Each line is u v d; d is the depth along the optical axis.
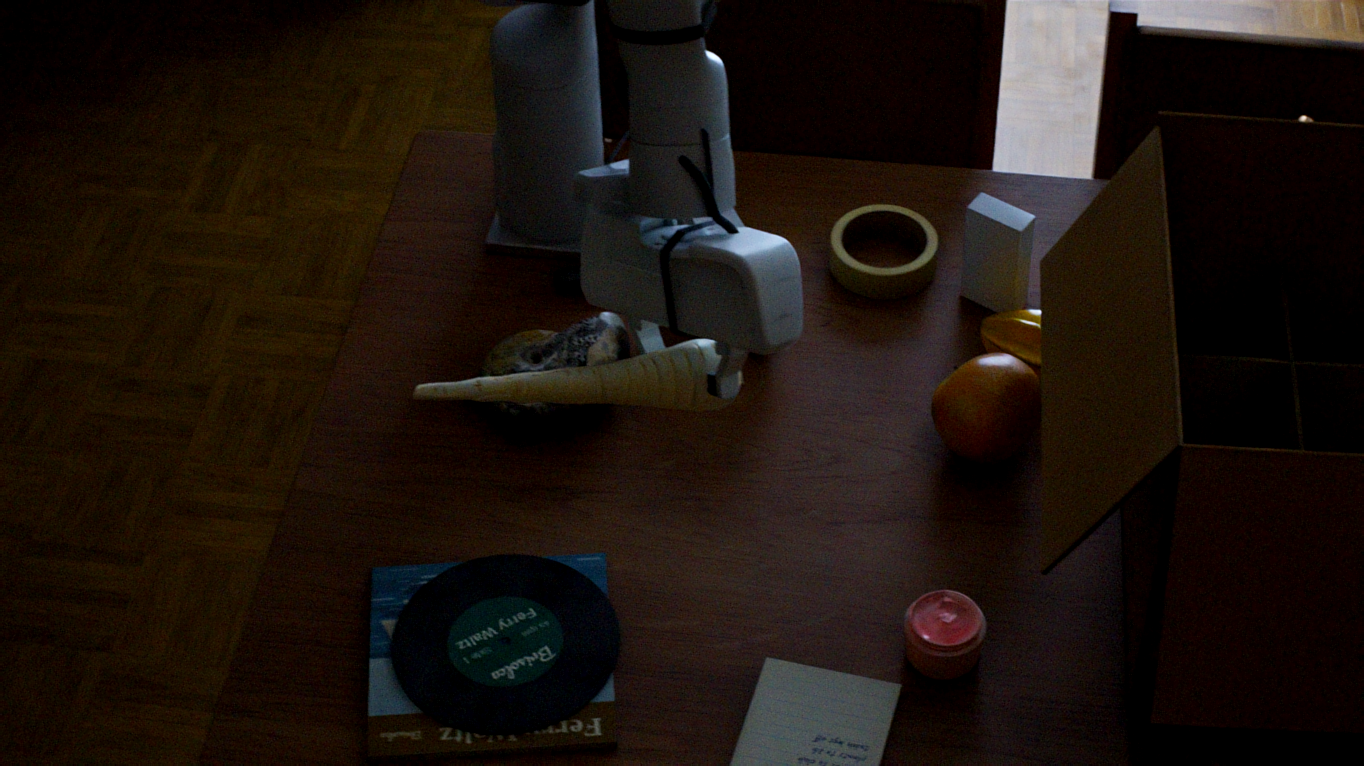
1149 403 1.560
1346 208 1.772
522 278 2.055
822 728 1.689
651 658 1.749
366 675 1.742
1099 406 1.631
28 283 3.188
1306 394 1.758
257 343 3.091
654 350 1.709
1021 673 1.731
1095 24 3.568
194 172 3.352
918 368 1.965
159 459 2.941
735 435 1.913
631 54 1.583
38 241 3.252
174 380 3.043
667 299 1.646
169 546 2.835
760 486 1.872
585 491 1.872
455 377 1.968
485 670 1.731
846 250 2.073
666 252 1.622
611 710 1.705
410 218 2.116
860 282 2.018
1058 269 1.797
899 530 1.836
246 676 1.742
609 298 1.705
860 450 1.898
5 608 2.765
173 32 3.604
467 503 1.865
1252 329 1.872
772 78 2.213
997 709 1.708
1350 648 1.546
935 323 2.004
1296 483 1.493
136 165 3.368
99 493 2.900
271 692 1.731
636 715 1.711
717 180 1.611
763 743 1.681
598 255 1.702
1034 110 3.415
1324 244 1.800
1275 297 1.823
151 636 2.733
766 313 1.584
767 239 1.607
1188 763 1.627
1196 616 1.546
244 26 3.609
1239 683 1.567
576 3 1.885
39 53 3.578
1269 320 1.847
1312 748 1.672
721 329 1.620
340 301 3.146
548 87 1.944
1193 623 1.549
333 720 1.711
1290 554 1.518
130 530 2.854
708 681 1.733
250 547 2.832
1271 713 1.575
